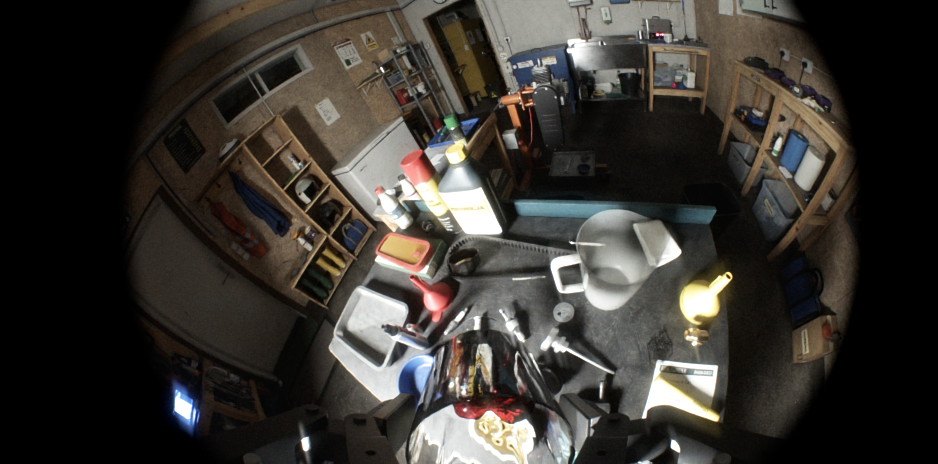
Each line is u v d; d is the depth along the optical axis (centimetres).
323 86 176.2
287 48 122.6
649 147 173.3
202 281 79.8
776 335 40.2
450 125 97.9
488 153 260.0
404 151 230.7
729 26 72.2
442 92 360.9
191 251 72.1
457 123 98.9
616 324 30.4
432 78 336.0
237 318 108.1
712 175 124.6
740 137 116.2
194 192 71.5
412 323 43.8
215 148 85.7
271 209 136.0
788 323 37.4
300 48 135.7
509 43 257.6
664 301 29.0
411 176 44.6
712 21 93.0
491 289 43.8
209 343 71.2
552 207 48.7
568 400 7.7
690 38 133.3
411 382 33.1
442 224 57.3
